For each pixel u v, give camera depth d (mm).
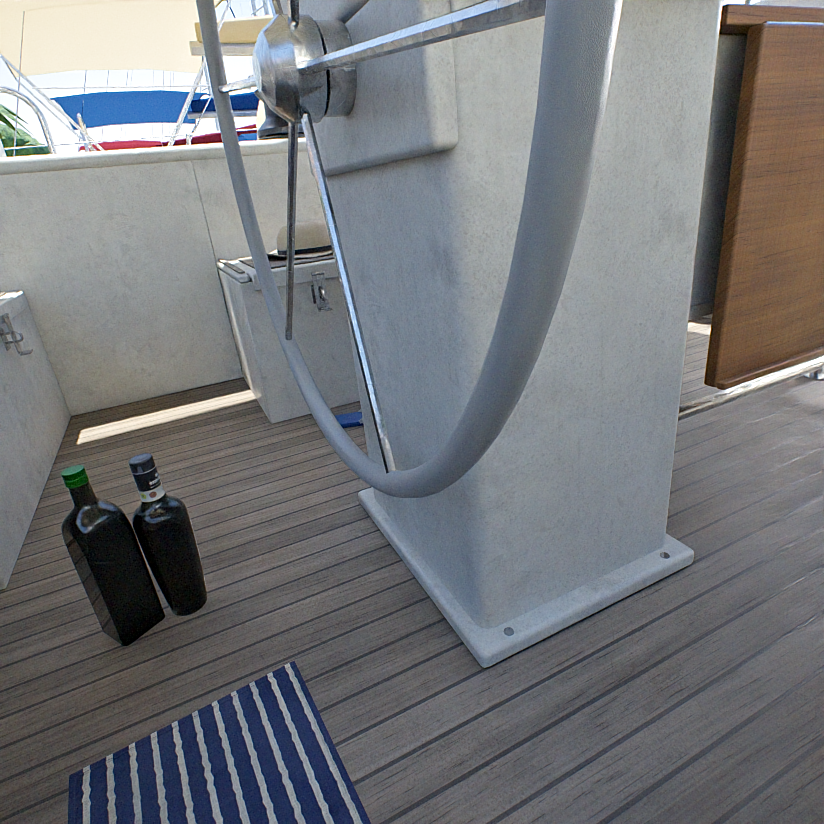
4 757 621
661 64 526
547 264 249
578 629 708
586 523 701
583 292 575
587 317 588
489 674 658
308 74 523
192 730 627
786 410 1232
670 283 628
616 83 511
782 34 578
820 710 574
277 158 1715
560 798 520
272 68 527
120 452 1398
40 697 695
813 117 640
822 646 646
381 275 685
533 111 482
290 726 619
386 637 729
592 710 600
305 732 610
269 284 967
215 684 686
